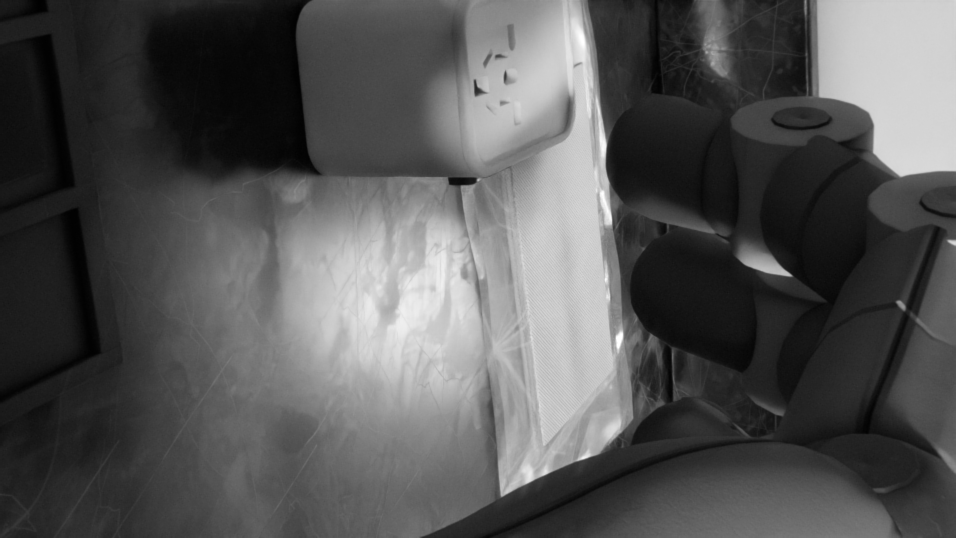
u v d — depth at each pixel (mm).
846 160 252
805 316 284
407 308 510
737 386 729
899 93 690
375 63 435
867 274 219
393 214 500
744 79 699
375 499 495
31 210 341
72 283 358
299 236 451
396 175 448
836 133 264
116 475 380
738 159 270
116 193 377
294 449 452
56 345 353
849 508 162
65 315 356
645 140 282
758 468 162
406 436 512
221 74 414
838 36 696
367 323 487
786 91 692
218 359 417
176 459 401
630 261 693
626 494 157
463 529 158
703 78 707
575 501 158
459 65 424
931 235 222
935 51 680
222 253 417
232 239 421
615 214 675
